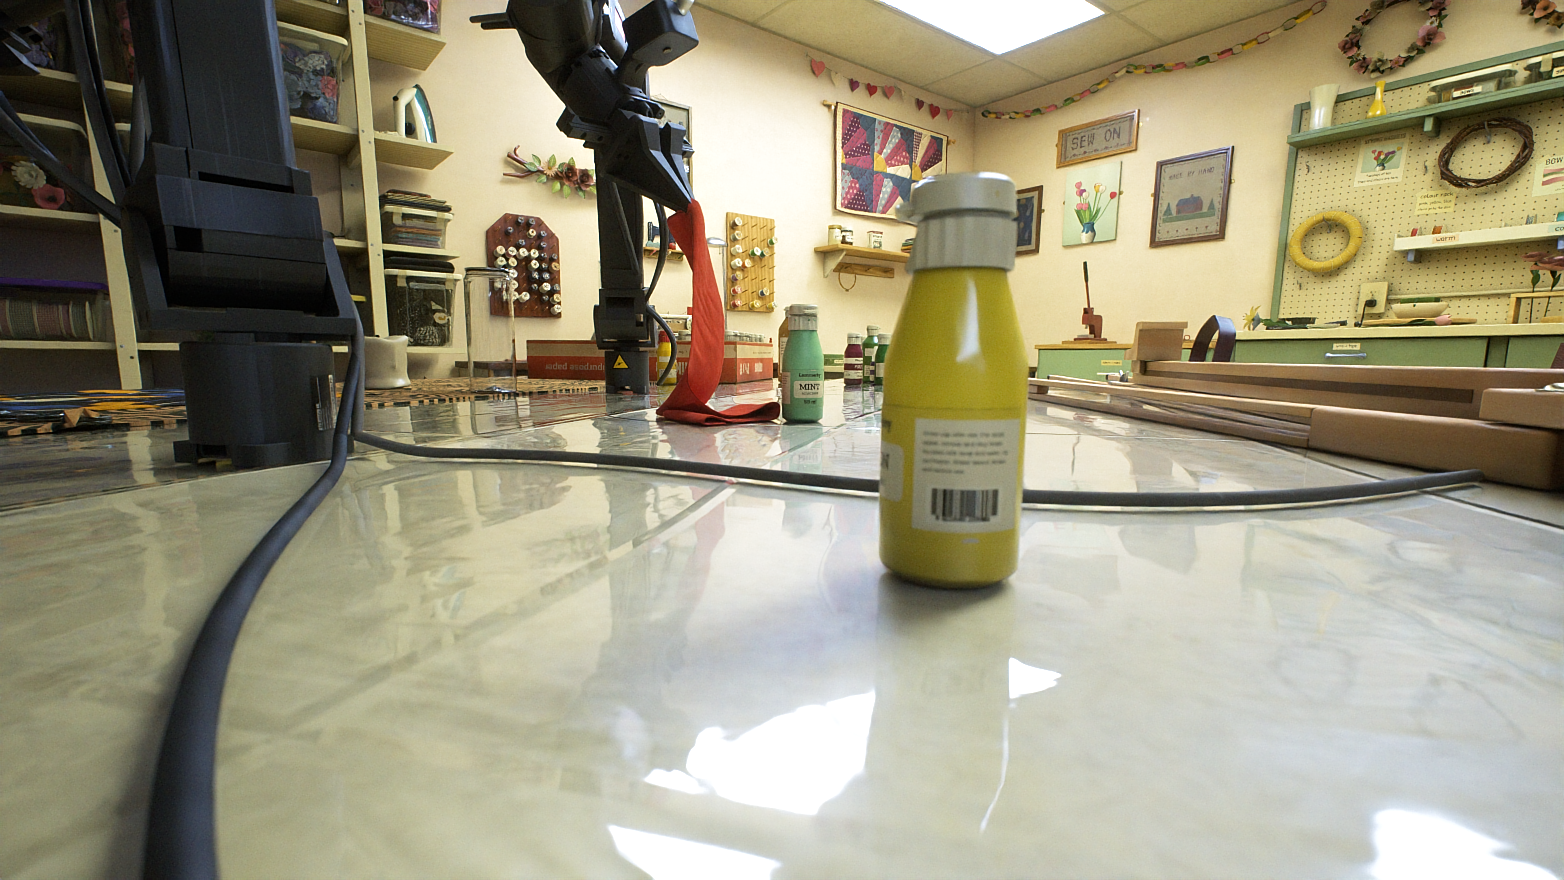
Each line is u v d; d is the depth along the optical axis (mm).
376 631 146
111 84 1819
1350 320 3035
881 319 4097
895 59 3701
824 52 3612
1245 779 98
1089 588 176
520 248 2767
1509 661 137
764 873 79
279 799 92
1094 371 3516
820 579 181
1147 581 182
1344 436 412
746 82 3350
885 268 4048
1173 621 155
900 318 174
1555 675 132
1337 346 2567
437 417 615
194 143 337
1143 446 455
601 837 84
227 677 126
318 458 361
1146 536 227
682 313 3268
